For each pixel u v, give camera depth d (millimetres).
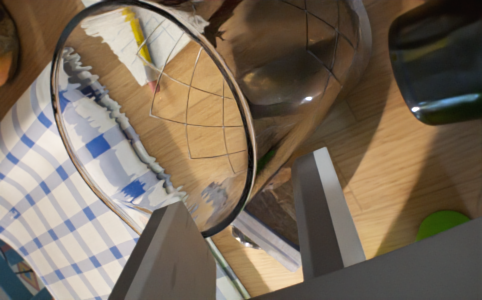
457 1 184
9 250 2472
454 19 183
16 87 462
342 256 60
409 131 278
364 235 328
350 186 316
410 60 202
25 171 487
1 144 469
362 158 302
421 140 276
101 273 511
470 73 182
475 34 175
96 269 513
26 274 2492
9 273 979
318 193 80
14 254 2457
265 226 317
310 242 66
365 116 289
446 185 280
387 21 255
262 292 408
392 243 319
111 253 481
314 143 316
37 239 558
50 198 496
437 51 191
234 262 408
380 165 298
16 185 516
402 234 312
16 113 437
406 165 289
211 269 110
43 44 411
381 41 263
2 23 409
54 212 505
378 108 282
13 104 479
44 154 454
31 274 2451
